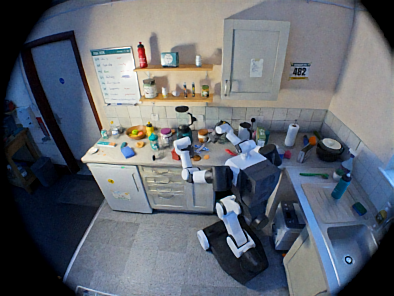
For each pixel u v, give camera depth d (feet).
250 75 4.823
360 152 4.563
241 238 5.258
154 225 6.780
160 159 5.567
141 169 5.740
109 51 5.540
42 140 7.486
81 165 9.176
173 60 5.218
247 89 5.047
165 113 6.717
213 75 5.859
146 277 5.203
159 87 6.194
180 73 5.885
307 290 3.506
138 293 4.783
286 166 5.225
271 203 6.381
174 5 4.785
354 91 4.840
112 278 5.091
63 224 6.579
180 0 4.706
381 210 3.445
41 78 6.512
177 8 4.827
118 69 5.867
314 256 3.510
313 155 5.625
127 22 5.073
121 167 5.689
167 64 5.330
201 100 5.670
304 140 6.113
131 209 7.021
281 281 5.031
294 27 4.893
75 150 8.599
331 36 4.910
